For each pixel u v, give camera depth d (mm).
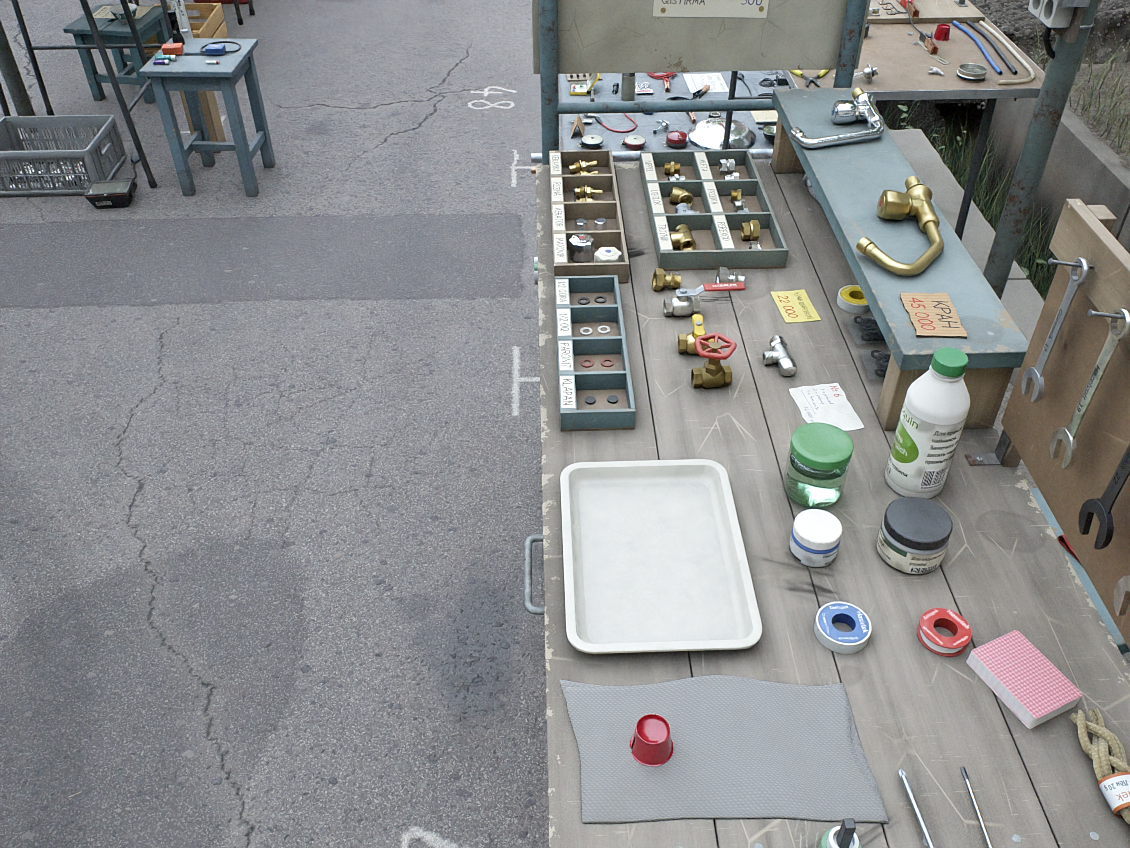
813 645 1035
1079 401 1001
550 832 882
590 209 1709
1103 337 1001
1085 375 1036
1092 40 3956
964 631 1030
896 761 933
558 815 893
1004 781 917
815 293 1547
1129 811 876
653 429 1301
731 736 951
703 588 1091
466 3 5021
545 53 1814
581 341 1404
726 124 3457
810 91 1805
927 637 1024
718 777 918
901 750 942
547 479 1228
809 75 2311
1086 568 1043
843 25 1831
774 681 1002
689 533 1154
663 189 1772
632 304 1525
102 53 3184
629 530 1158
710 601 1077
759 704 977
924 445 1142
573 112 1895
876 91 2239
